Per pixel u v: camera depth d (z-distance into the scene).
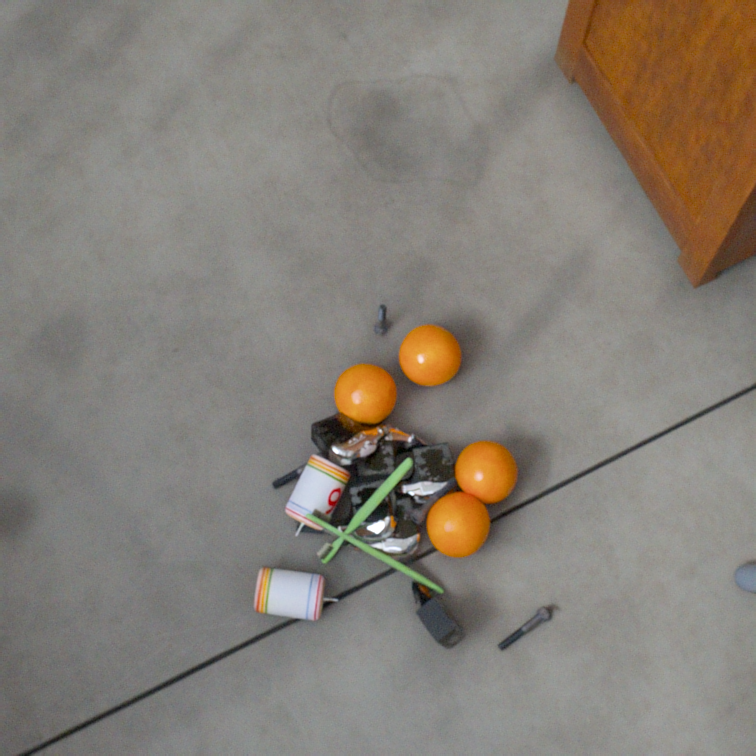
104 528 1.688
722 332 1.807
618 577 1.692
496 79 1.922
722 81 1.554
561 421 1.757
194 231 1.827
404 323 1.794
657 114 1.732
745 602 1.688
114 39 1.920
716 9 1.503
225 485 1.712
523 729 1.626
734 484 1.738
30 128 1.868
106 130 1.872
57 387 1.746
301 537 1.694
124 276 1.801
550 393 1.770
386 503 1.646
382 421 1.748
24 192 1.836
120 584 1.665
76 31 1.922
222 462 1.722
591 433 1.754
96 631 1.645
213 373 1.761
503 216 1.852
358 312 1.797
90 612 1.653
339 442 1.665
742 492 1.735
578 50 1.852
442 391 1.765
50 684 1.622
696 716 1.639
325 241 1.829
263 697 1.627
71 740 1.602
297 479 1.718
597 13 1.770
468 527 1.638
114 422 1.734
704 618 1.679
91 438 1.726
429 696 1.635
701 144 1.660
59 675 1.626
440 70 1.924
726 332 1.808
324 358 1.774
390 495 1.656
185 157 1.863
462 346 1.787
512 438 1.747
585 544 1.705
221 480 1.714
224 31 1.931
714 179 1.666
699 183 1.705
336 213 1.844
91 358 1.761
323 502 1.653
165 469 1.716
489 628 1.665
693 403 1.773
